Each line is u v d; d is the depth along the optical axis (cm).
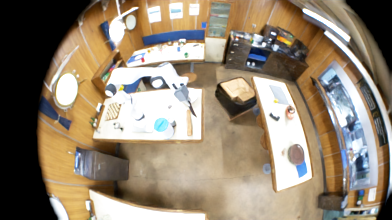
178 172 166.4
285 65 241.5
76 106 54.6
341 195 105.7
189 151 181.7
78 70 41.1
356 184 100.6
